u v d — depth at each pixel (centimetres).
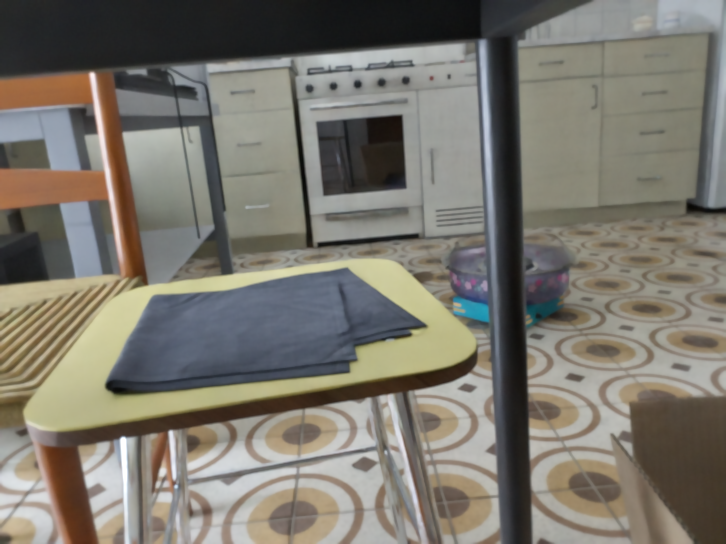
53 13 30.1
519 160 34.0
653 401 52.9
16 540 92.0
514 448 39.5
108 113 76.1
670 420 52.9
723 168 269.2
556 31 310.3
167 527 62.0
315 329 47.2
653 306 168.1
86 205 94.7
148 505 43.2
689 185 275.0
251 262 261.0
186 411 36.6
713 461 52.9
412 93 258.2
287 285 60.8
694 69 260.5
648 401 52.9
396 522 78.6
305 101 256.8
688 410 52.8
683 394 118.8
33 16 30.1
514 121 33.0
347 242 281.3
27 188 77.2
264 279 65.0
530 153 267.0
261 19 30.7
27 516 97.6
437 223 274.9
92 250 96.8
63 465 47.4
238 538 88.2
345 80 255.8
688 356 135.3
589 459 100.2
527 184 270.8
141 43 30.7
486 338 155.2
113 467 109.8
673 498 53.1
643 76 260.2
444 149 265.6
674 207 283.7
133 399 38.5
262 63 249.2
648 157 270.3
